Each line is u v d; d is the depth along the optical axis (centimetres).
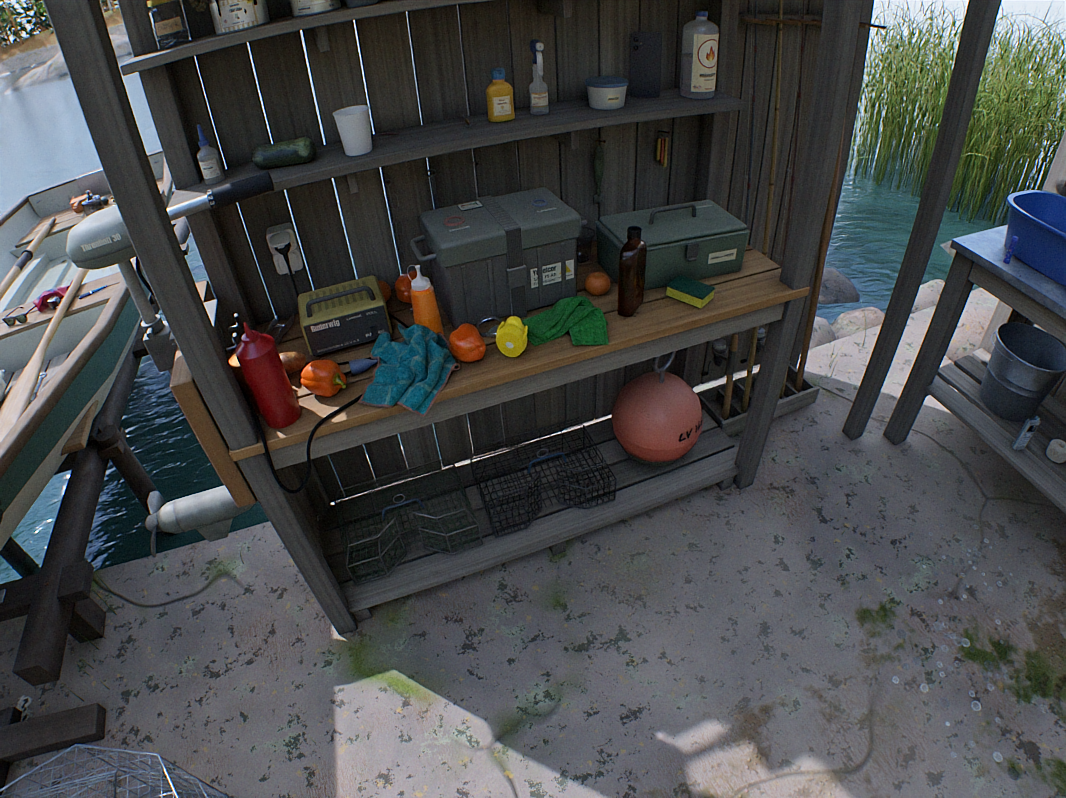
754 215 187.1
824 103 114.4
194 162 113.9
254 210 130.9
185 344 95.5
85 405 156.7
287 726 141.8
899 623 150.5
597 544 183.3
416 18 118.2
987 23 113.0
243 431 110.5
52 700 143.2
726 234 143.9
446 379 123.5
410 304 149.8
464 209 135.8
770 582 167.0
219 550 188.3
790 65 156.6
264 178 103.7
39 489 139.5
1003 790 110.8
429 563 172.3
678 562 175.7
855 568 166.8
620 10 131.9
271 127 121.3
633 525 187.9
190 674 153.0
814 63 158.7
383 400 119.1
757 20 132.2
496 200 139.4
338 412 118.8
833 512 184.1
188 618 167.8
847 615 155.2
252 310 145.6
